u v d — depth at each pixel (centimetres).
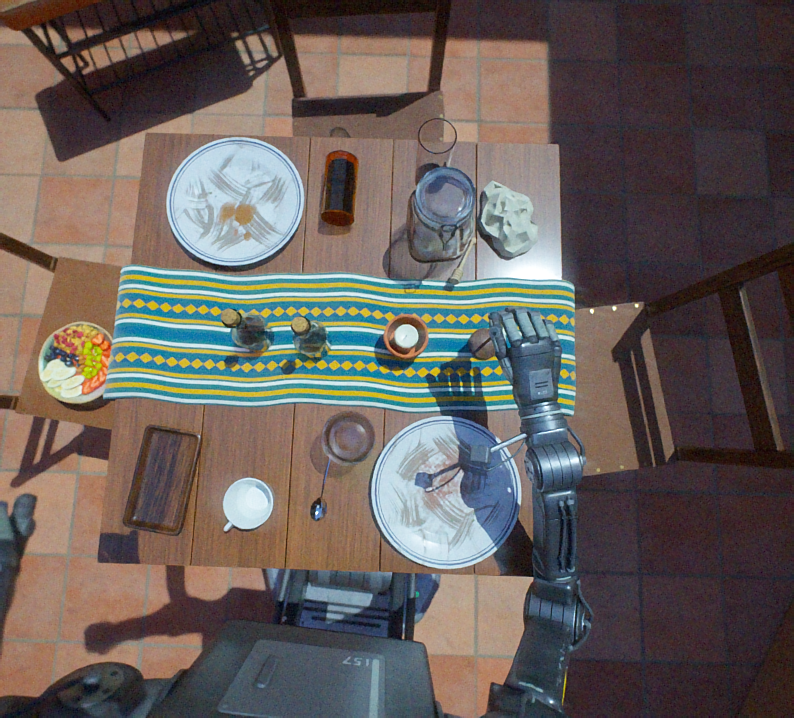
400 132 122.0
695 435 156.2
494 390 82.9
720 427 156.6
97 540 151.4
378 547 79.3
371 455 81.4
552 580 67.4
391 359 83.7
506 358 62.8
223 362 83.6
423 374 83.3
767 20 178.1
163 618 148.1
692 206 167.5
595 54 176.0
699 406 157.6
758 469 154.8
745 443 155.9
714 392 158.2
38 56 175.6
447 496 80.0
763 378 87.5
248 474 81.0
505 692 51.9
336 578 115.5
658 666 146.3
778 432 86.1
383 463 79.4
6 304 162.3
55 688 42.5
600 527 152.1
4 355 159.8
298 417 82.4
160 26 177.5
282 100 173.2
